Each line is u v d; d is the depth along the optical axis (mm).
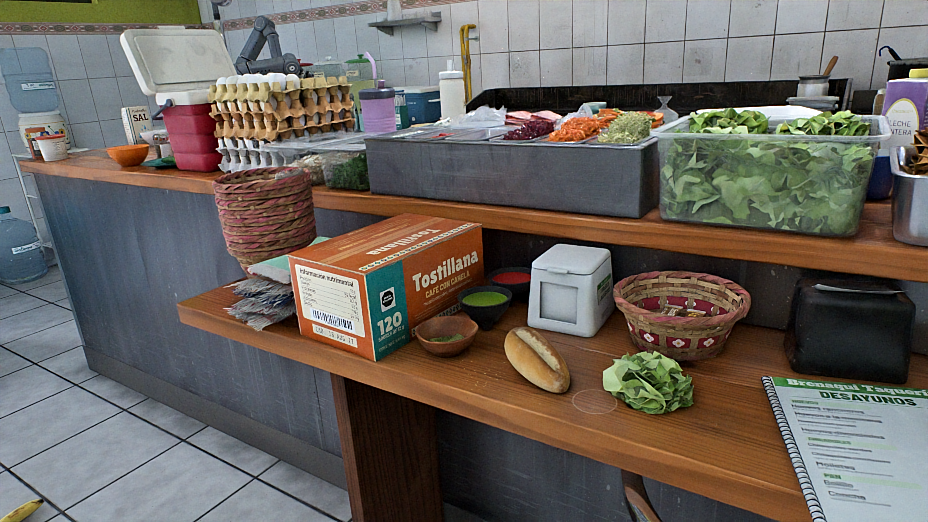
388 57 3937
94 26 4217
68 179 2179
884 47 2255
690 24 2875
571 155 1039
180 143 1767
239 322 1105
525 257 1170
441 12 3612
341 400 1186
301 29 4290
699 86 2839
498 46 3472
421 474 1441
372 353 925
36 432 2192
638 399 768
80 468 1973
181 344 2087
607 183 1018
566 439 756
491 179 1146
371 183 1326
